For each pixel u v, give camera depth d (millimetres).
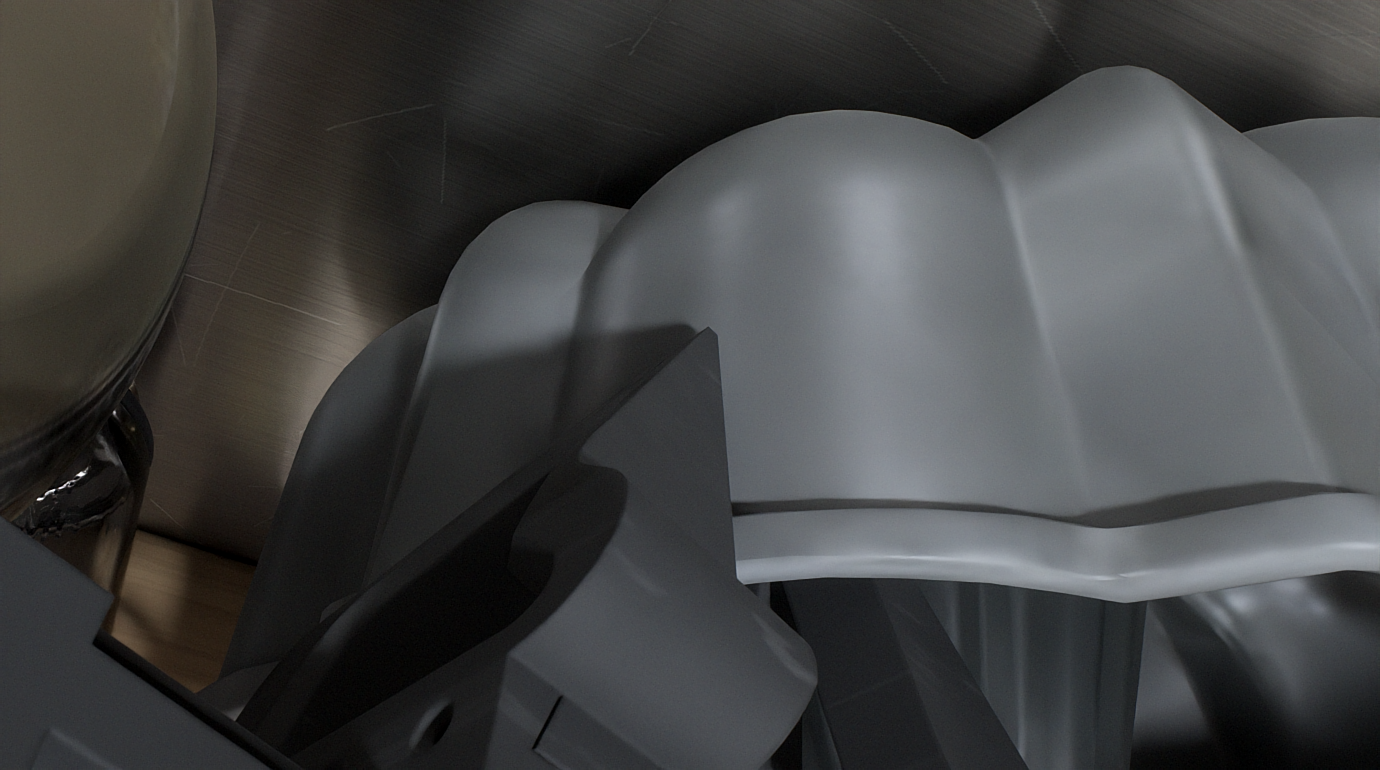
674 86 223
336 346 297
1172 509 140
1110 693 233
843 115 193
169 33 141
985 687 229
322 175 253
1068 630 231
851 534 140
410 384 225
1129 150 168
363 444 223
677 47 216
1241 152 166
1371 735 296
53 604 79
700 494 128
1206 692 324
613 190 244
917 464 148
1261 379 142
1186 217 158
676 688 98
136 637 367
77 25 132
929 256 167
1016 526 138
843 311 164
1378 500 126
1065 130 178
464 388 196
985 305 162
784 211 177
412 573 139
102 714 77
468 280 210
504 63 224
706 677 98
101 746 76
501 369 197
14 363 130
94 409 151
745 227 178
